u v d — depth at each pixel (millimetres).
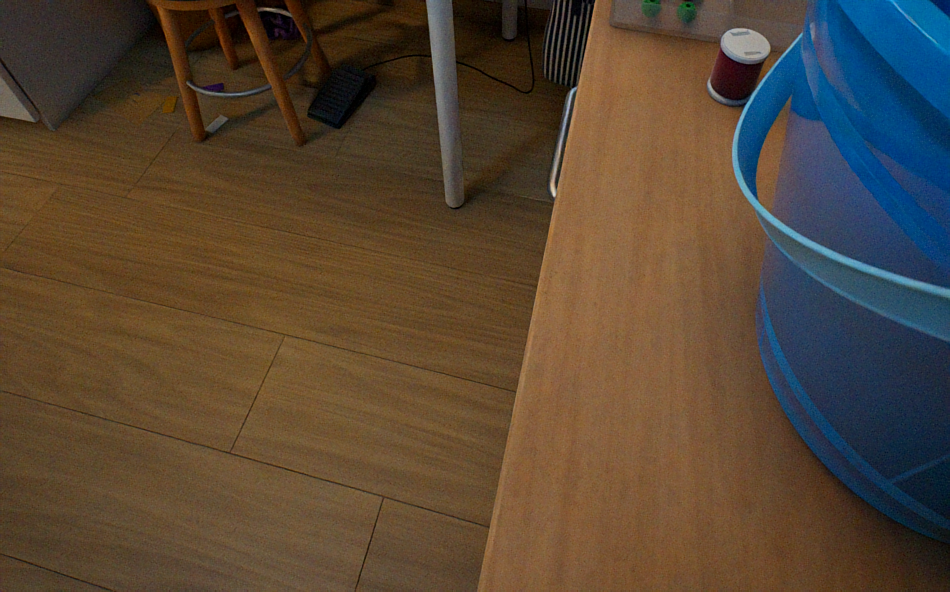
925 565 271
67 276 1308
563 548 276
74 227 1384
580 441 303
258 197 1430
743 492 289
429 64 1713
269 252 1338
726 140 424
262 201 1423
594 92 454
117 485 1059
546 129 1557
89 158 1508
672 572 270
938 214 154
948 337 138
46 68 1512
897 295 144
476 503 1036
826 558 273
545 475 294
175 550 999
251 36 1326
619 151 418
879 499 268
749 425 307
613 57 478
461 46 1761
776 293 274
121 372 1179
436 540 1004
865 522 282
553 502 287
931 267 165
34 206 1421
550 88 1650
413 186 1446
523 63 1714
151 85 1667
